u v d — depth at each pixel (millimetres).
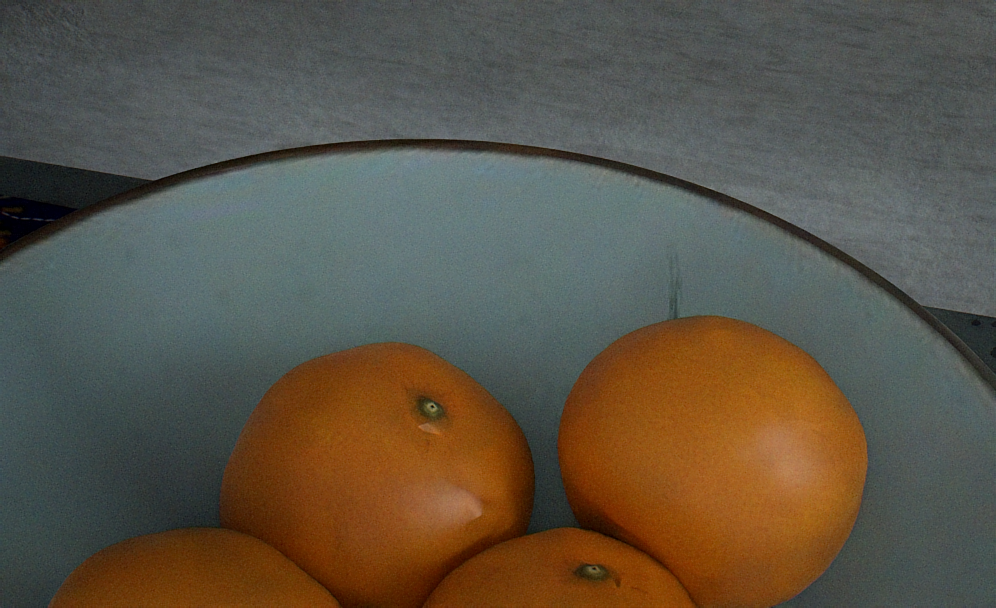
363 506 475
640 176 559
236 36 763
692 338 487
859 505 496
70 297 529
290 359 543
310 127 780
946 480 513
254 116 781
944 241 770
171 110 784
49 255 528
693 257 553
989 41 723
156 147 794
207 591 443
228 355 539
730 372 480
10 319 520
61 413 519
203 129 787
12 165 650
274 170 553
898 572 507
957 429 517
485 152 562
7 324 519
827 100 744
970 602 495
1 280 521
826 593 511
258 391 538
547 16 741
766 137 756
